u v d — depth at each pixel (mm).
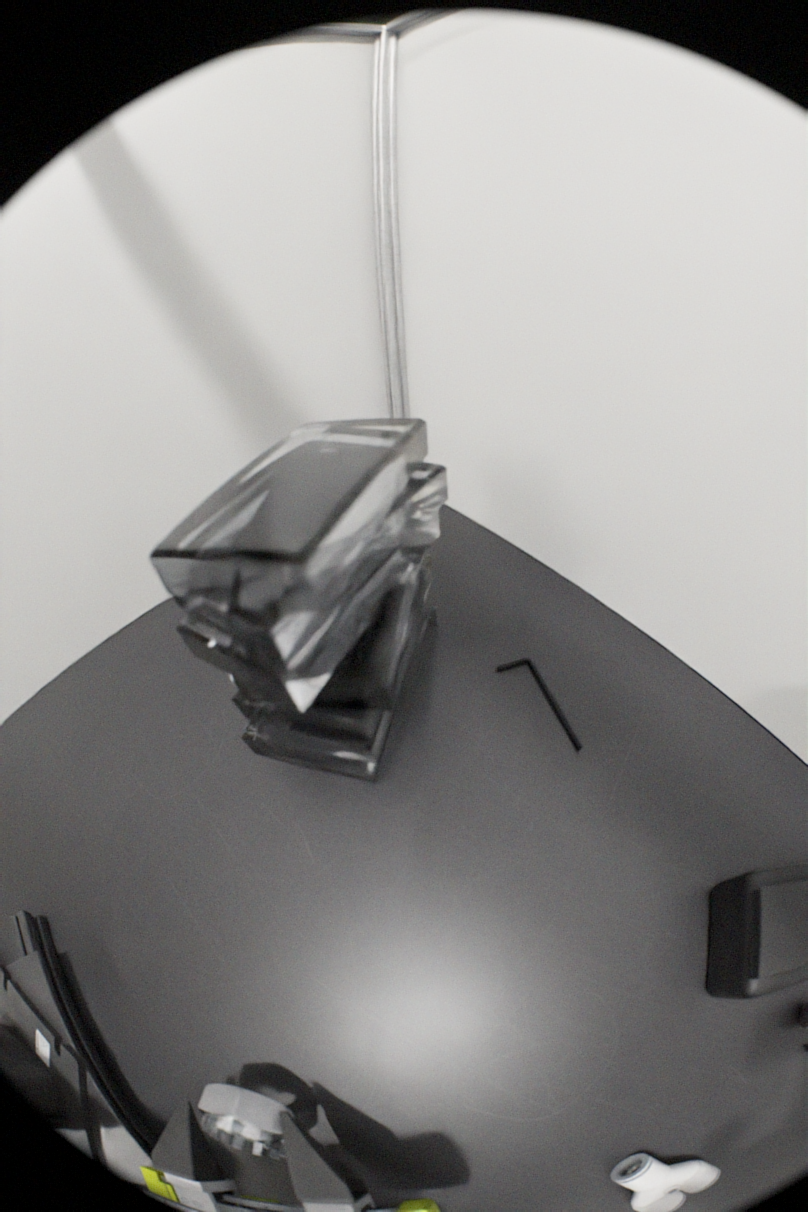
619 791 238
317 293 279
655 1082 104
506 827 226
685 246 123
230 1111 61
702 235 109
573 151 106
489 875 207
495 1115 102
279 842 216
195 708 281
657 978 154
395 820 230
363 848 217
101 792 221
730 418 179
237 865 202
